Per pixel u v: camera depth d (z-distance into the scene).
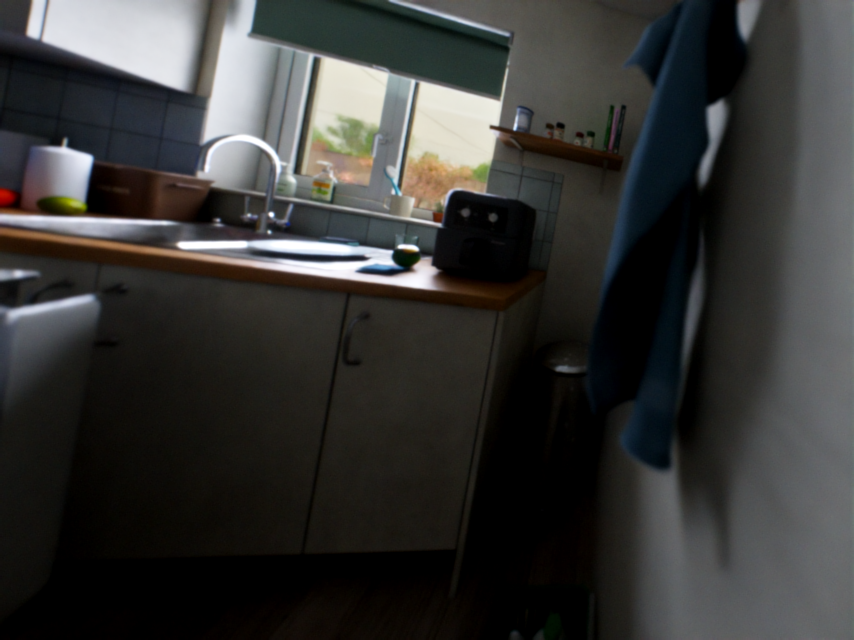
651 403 0.302
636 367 0.438
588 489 1.165
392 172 1.305
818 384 0.178
